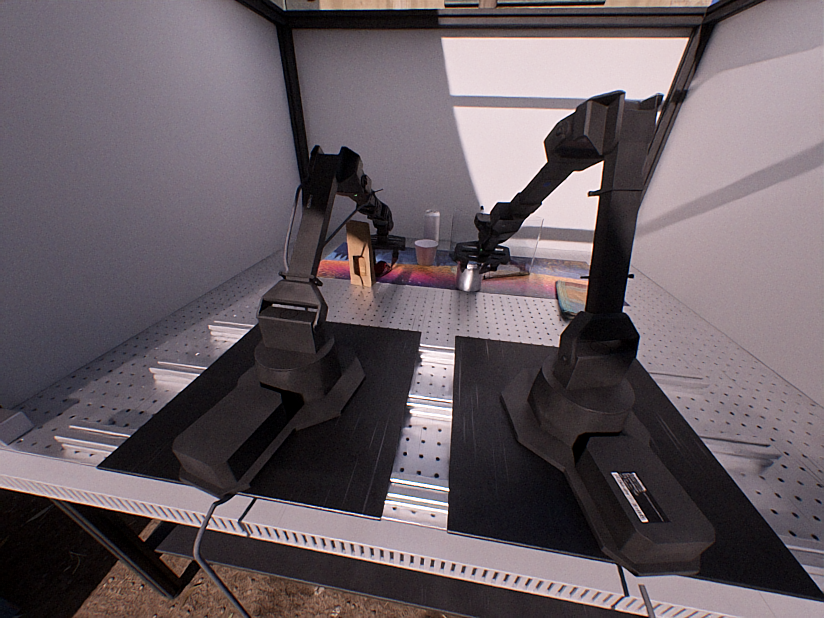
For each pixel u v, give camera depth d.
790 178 0.640
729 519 0.344
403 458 0.434
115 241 0.610
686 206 0.922
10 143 0.455
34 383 0.509
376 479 0.371
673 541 0.277
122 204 0.616
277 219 1.157
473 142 1.159
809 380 0.572
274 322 0.437
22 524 0.941
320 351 0.460
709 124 0.866
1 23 0.435
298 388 0.441
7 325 0.471
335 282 0.945
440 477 0.411
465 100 1.095
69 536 0.918
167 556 0.882
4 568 0.847
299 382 0.437
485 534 0.323
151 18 0.635
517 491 0.364
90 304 0.578
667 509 0.302
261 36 0.970
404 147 1.203
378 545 0.343
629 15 0.904
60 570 0.847
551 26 0.952
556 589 0.331
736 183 0.763
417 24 0.978
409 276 1.003
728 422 0.512
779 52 0.689
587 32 0.958
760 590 0.293
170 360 0.557
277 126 1.099
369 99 1.137
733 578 0.297
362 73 1.099
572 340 0.377
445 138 1.166
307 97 1.164
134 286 0.656
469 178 1.226
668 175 1.015
